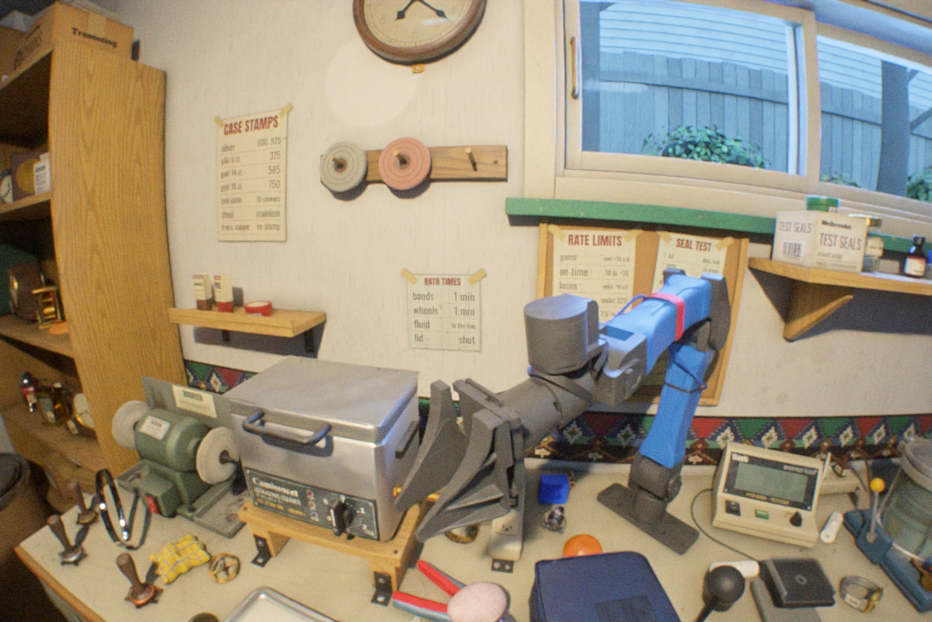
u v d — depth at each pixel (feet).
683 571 1.523
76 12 1.745
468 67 2.040
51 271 3.335
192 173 2.612
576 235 2.104
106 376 2.246
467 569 1.677
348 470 1.415
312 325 2.425
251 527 1.637
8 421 2.937
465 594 1.326
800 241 1.459
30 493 2.597
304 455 1.450
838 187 1.885
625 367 1.137
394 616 1.397
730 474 1.882
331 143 2.323
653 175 1.974
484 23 1.954
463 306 2.371
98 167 2.048
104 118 2.011
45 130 2.906
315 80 2.245
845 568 1.245
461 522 0.936
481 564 1.708
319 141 2.337
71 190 1.872
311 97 2.278
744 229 1.774
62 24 1.679
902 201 1.747
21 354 3.159
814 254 1.368
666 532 1.771
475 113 2.099
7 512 2.214
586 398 1.100
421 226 2.325
